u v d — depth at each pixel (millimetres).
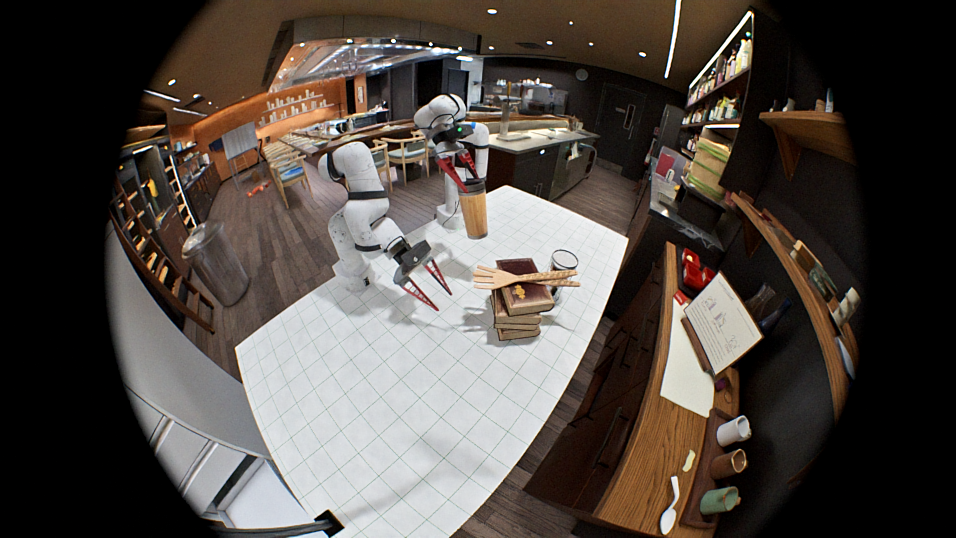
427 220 2425
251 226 2156
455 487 348
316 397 445
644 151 4118
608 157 4772
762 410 220
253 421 525
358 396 479
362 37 1593
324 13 1007
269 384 420
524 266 677
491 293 749
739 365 426
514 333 641
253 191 2913
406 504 298
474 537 549
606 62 3054
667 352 495
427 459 392
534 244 1038
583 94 4263
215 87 1157
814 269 142
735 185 656
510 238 1057
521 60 4560
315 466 305
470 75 6219
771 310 360
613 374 809
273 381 432
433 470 374
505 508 682
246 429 424
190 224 1610
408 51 3291
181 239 1127
